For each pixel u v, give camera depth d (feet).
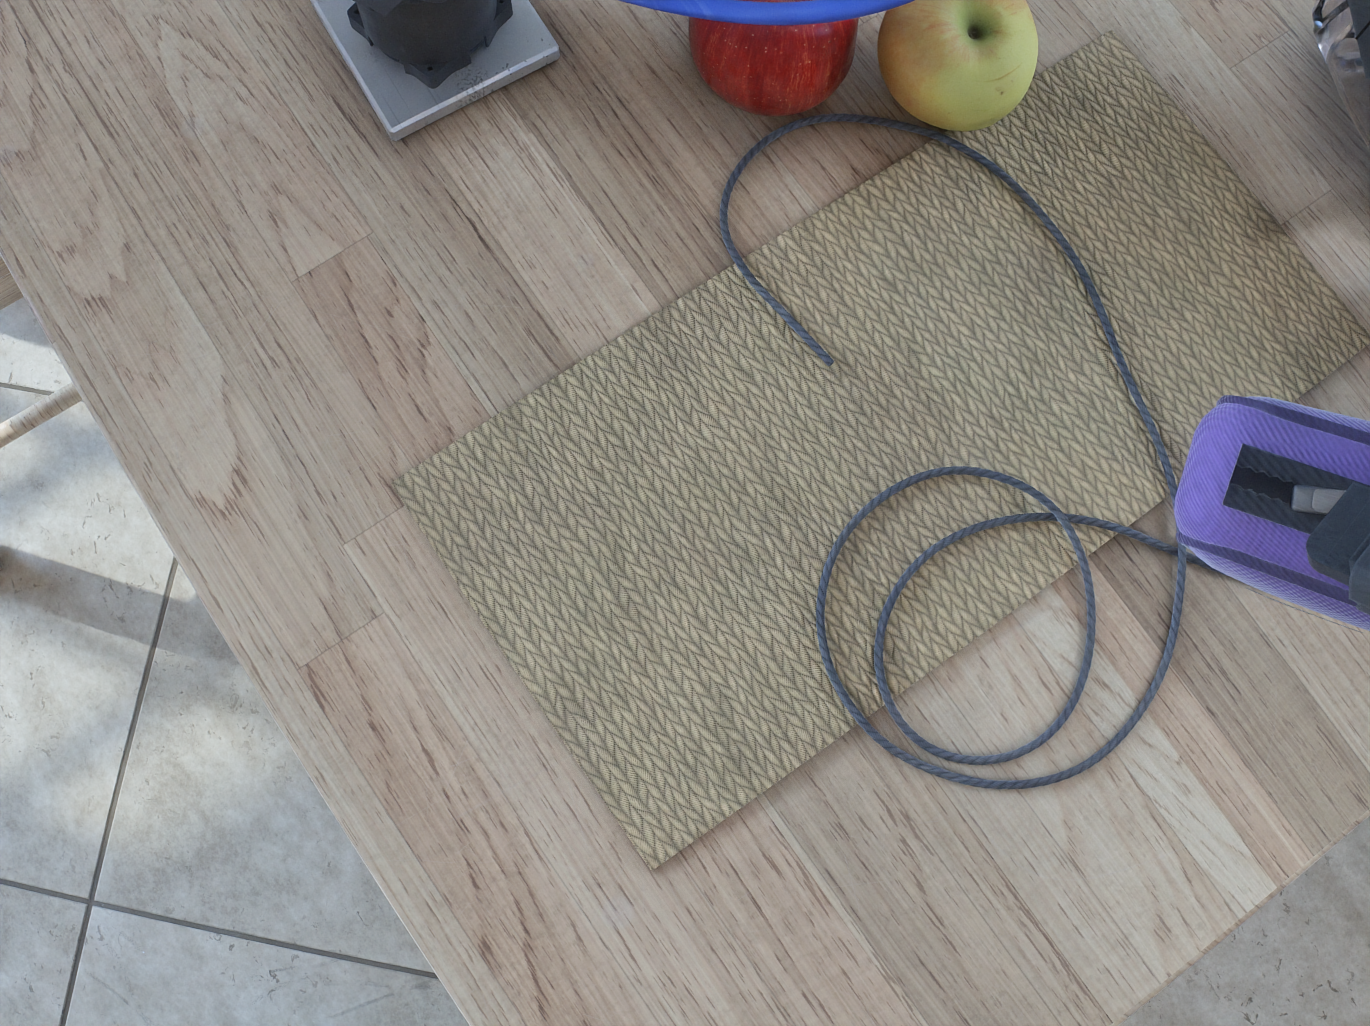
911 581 2.005
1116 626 2.011
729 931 1.876
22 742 4.312
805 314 2.106
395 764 1.915
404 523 2.006
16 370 4.637
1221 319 2.136
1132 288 2.142
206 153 2.147
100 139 2.147
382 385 2.059
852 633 1.982
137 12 2.210
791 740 1.938
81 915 4.180
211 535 1.988
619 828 1.906
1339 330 2.141
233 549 1.984
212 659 4.412
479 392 2.062
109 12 2.208
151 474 2.008
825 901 1.892
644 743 1.928
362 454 2.030
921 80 2.034
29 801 4.264
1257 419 1.498
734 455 2.043
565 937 1.865
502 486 2.016
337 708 1.932
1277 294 2.152
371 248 2.116
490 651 1.963
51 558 4.473
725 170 2.176
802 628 1.980
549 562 1.989
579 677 1.948
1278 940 4.321
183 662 4.405
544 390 2.057
